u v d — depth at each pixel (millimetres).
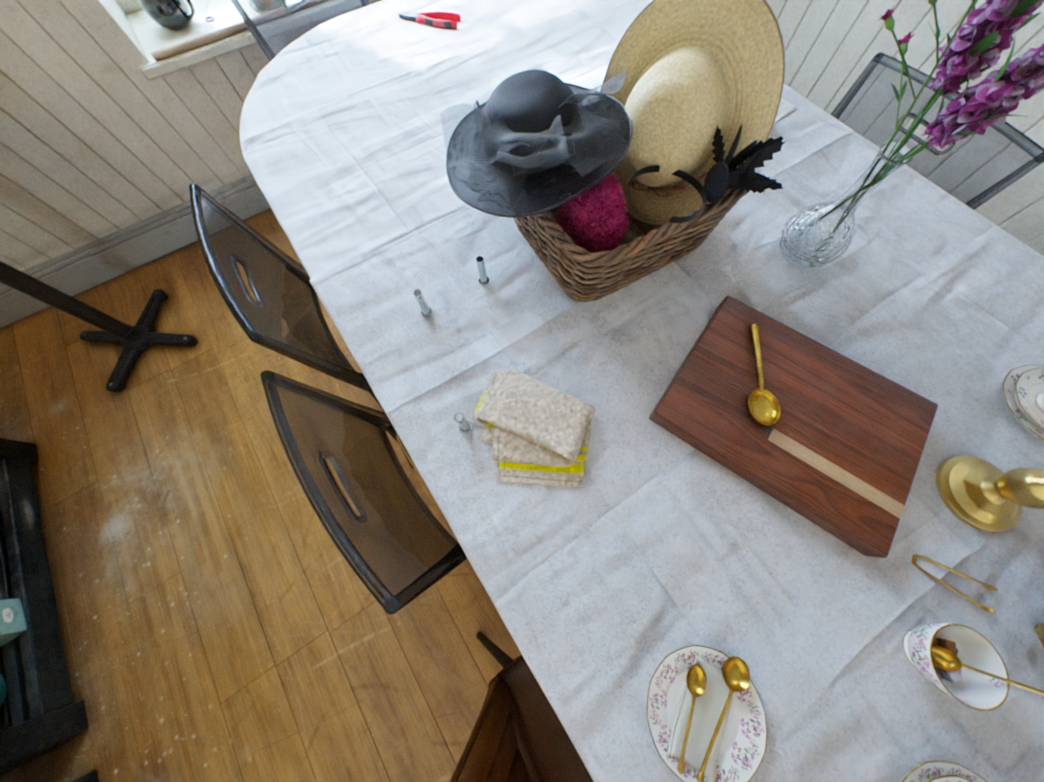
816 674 525
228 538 1299
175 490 1362
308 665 1161
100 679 1153
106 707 1127
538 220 665
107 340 1553
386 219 844
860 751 494
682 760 474
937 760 490
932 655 507
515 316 747
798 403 632
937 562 571
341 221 844
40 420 1466
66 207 1457
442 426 663
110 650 1181
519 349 720
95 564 1273
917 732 501
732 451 603
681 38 607
